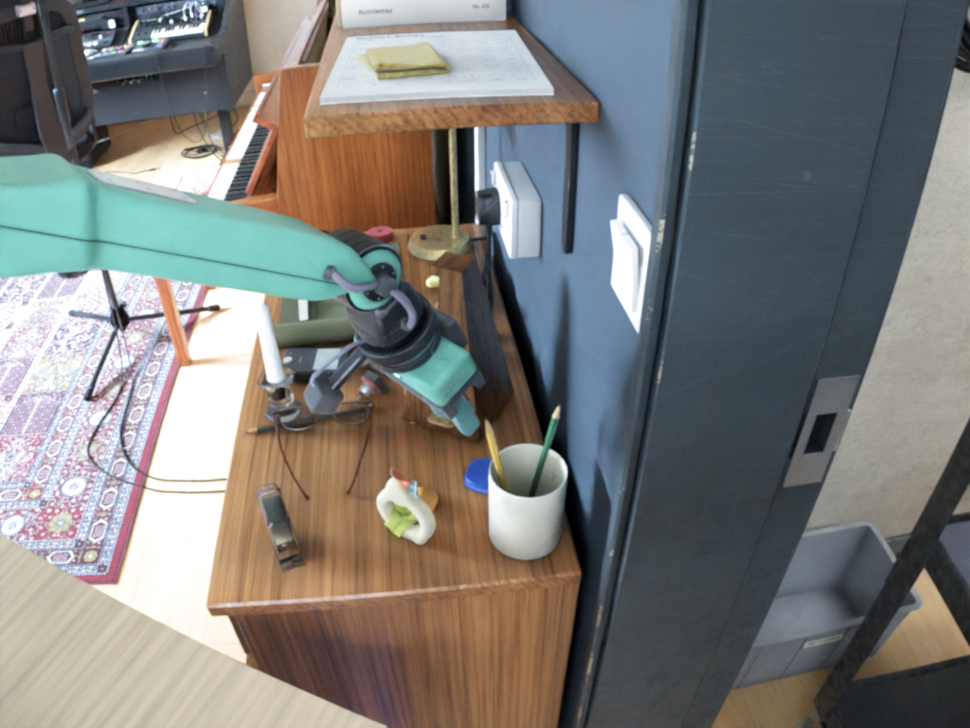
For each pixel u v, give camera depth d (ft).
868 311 1.798
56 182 1.089
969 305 4.040
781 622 5.121
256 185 5.660
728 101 1.378
